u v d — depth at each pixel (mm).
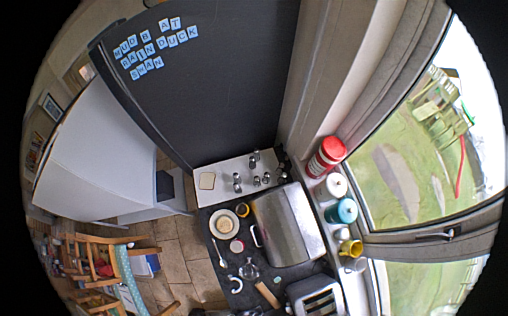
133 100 334
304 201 607
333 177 539
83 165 244
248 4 211
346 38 207
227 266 598
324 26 234
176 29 210
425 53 85
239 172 848
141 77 278
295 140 717
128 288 459
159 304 867
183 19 192
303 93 479
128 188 558
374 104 314
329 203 634
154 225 1412
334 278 552
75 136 193
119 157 523
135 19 109
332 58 287
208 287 1147
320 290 415
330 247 539
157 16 143
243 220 728
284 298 528
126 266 577
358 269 427
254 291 548
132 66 227
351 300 388
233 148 872
